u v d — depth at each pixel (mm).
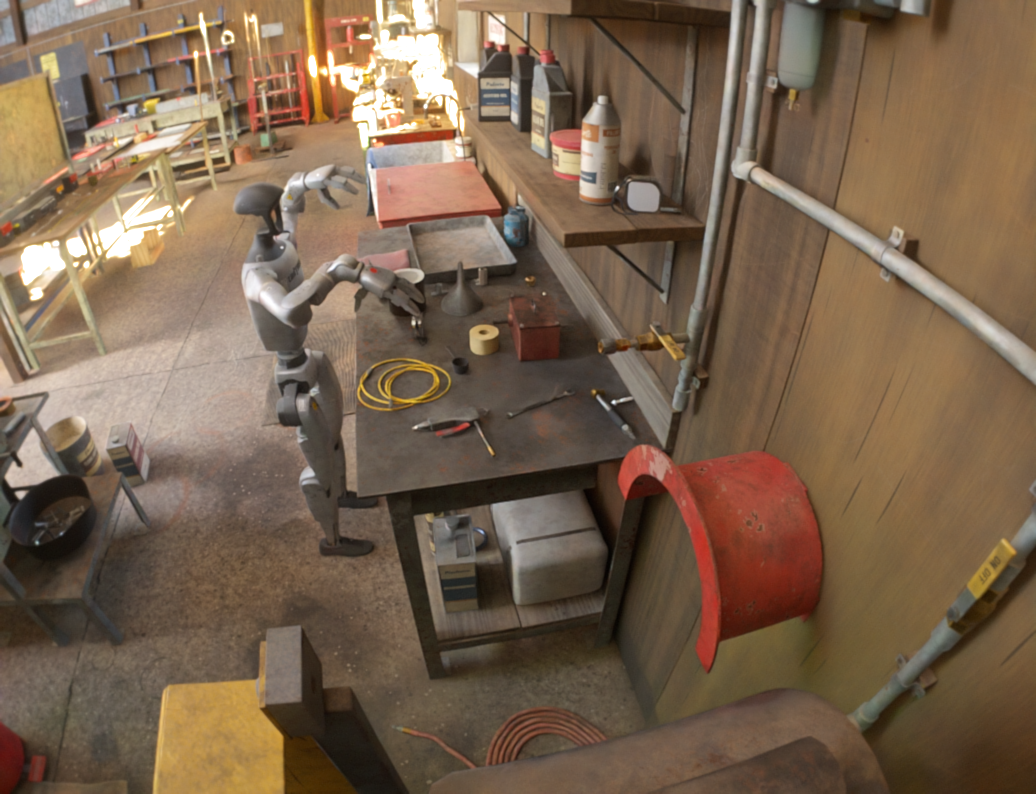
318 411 1716
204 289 3864
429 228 2141
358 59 8350
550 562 1562
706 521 735
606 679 1704
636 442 1230
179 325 3466
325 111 8758
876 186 552
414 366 1442
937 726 511
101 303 3802
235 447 2552
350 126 8182
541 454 1205
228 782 179
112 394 2886
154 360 3147
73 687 1555
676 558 1265
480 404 1335
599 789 263
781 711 298
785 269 755
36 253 3778
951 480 506
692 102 898
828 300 676
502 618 1650
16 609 1763
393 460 1192
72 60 6981
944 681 508
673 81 948
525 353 1454
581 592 1681
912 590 568
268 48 7878
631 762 281
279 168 6407
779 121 694
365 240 2113
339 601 1932
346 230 4611
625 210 984
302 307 1302
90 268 3921
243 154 6705
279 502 2292
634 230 916
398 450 1216
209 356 3162
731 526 732
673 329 1144
